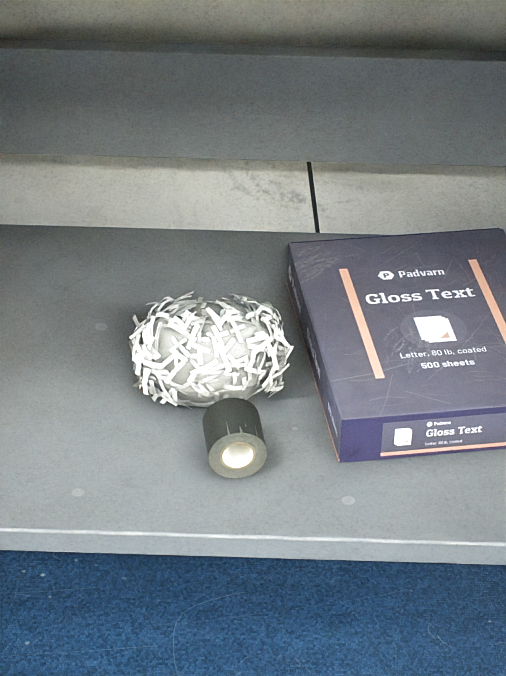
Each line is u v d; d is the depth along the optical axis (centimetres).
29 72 171.0
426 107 172.1
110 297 169.4
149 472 148.5
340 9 177.2
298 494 146.5
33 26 179.2
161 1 177.2
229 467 147.2
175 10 177.7
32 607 166.5
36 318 166.4
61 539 142.9
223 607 167.0
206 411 149.3
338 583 169.9
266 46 170.7
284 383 158.8
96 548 143.4
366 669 160.8
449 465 149.9
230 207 191.7
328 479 148.1
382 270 165.3
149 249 176.4
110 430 153.0
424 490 147.2
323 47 170.7
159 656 161.7
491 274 165.1
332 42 179.4
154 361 153.0
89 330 165.0
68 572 170.5
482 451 151.5
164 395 153.6
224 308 154.2
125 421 154.0
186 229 179.6
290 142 174.9
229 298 169.6
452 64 169.3
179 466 149.2
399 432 148.5
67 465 149.1
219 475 148.3
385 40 179.1
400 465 149.8
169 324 151.9
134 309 167.9
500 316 159.5
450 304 160.9
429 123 173.2
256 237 178.5
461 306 160.7
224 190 190.4
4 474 148.0
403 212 191.5
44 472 148.3
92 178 189.9
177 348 151.0
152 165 188.7
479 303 161.1
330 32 178.8
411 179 188.9
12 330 164.8
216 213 192.2
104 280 171.8
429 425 148.6
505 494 146.9
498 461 150.4
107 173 189.5
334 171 188.6
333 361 153.6
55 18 178.6
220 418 147.1
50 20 178.8
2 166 189.3
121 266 173.8
